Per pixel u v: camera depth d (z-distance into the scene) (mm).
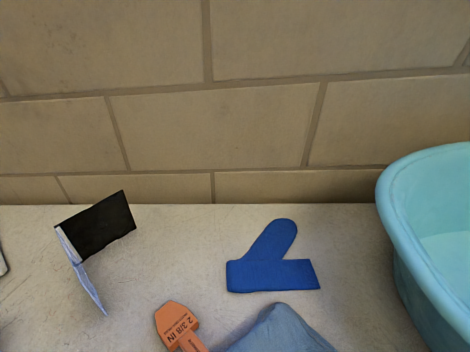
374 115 496
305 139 545
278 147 564
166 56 457
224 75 470
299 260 511
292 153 571
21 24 442
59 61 479
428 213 476
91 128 572
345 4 386
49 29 444
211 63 460
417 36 405
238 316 451
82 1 412
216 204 646
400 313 429
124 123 556
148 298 490
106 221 548
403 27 399
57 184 704
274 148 567
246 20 410
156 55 458
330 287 471
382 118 499
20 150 632
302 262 507
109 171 656
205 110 520
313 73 455
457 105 470
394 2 380
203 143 573
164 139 575
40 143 612
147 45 448
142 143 587
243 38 428
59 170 666
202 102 509
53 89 517
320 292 467
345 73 451
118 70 481
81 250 546
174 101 513
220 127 543
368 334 412
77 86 509
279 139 550
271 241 548
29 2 419
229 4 398
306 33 415
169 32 432
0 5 426
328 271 493
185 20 418
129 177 662
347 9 390
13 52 475
